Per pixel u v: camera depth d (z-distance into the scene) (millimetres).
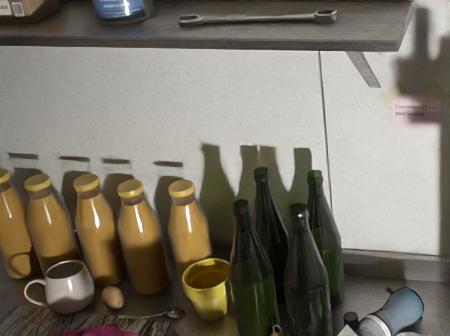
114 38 1155
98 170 1572
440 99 1319
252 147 1458
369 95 1349
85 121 1518
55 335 1399
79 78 1471
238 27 1161
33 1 1250
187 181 1429
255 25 1166
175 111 1458
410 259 1477
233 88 1405
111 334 1323
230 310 1448
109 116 1499
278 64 1360
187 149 1495
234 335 1380
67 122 1530
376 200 1453
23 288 1555
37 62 1475
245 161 1478
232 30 1148
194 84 1419
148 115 1477
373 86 1321
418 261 1475
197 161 1504
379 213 1466
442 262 1464
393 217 1463
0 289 1556
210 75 1402
